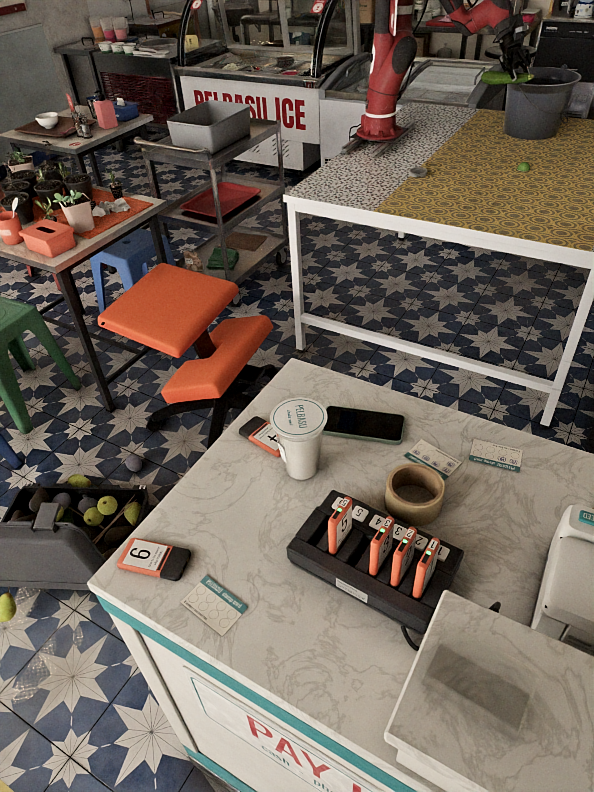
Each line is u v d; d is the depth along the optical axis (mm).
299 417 923
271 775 1071
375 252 3429
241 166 4611
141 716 1559
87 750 1504
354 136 2572
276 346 2781
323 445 1049
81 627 1759
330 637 782
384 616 800
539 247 1840
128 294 2118
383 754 674
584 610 676
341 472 999
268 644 779
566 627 700
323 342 2784
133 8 5275
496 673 568
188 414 2452
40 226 2045
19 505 2065
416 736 530
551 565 744
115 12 5124
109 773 1462
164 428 2395
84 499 2041
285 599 827
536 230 1887
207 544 903
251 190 3036
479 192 2135
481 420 1075
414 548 835
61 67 4834
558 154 2374
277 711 757
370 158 2458
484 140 2545
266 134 2780
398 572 760
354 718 704
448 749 521
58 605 1818
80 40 4880
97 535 2002
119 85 4846
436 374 2561
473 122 2737
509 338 2729
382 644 771
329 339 2800
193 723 1151
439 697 554
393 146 2553
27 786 1450
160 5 5615
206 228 2739
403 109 2952
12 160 2332
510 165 2314
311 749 806
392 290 3102
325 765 816
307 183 2290
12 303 2353
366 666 750
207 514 947
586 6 4188
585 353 2614
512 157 2377
